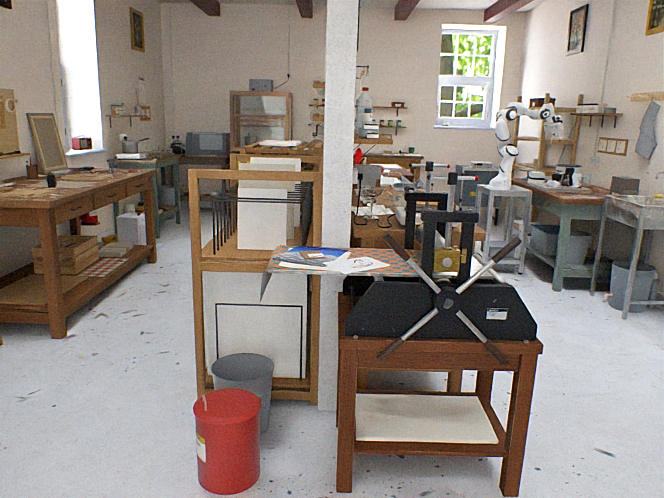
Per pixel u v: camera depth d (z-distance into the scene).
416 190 3.486
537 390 2.819
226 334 2.674
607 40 5.058
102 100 5.630
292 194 2.699
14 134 4.047
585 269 4.444
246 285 2.632
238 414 1.938
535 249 5.097
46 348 3.162
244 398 2.046
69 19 5.365
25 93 4.205
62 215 3.279
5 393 2.642
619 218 3.987
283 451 2.255
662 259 4.131
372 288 1.828
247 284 2.631
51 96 4.601
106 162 5.784
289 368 2.698
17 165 4.132
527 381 1.888
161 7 7.373
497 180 4.874
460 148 7.784
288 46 7.462
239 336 2.675
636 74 4.551
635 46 4.571
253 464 2.015
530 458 2.243
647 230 4.344
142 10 6.694
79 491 1.973
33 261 3.988
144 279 4.528
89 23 5.373
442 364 1.893
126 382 2.794
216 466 1.950
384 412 2.226
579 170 5.446
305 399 2.610
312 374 2.577
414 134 7.746
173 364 3.011
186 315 3.748
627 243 4.641
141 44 6.671
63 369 2.911
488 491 2.036
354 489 2.033
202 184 7.965
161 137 7.615
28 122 4.238
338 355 2.353
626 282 3.981
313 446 2.295
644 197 4.180
